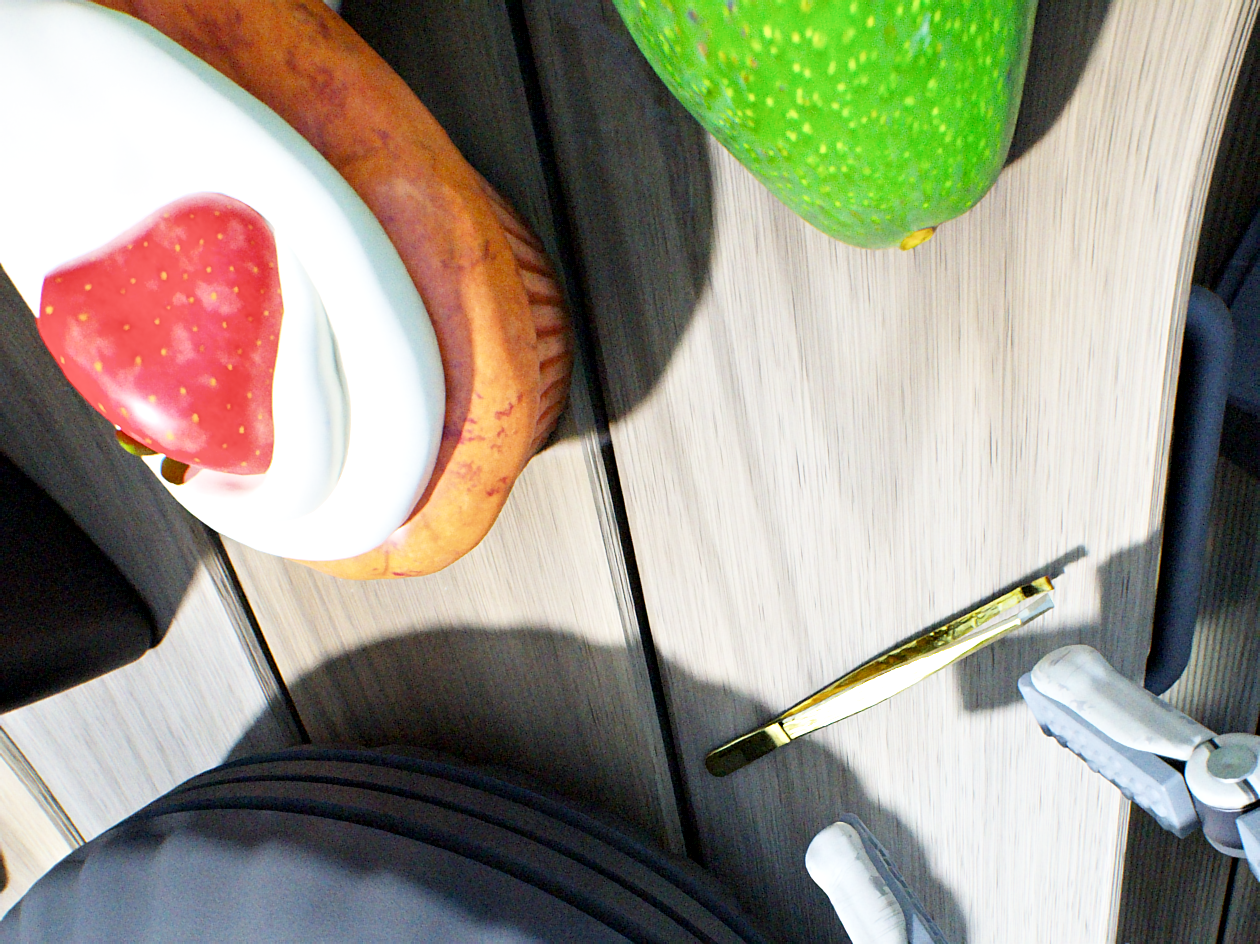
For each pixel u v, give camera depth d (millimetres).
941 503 163
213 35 110
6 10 103
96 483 207
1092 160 132
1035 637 172
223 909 167
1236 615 960
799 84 102
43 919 186
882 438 160
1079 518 159
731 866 223
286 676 225
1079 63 128
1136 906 1190
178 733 246
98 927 176
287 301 109
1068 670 140
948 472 160
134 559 217
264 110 104
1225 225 792
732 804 212
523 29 149
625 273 155
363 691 221
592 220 152
